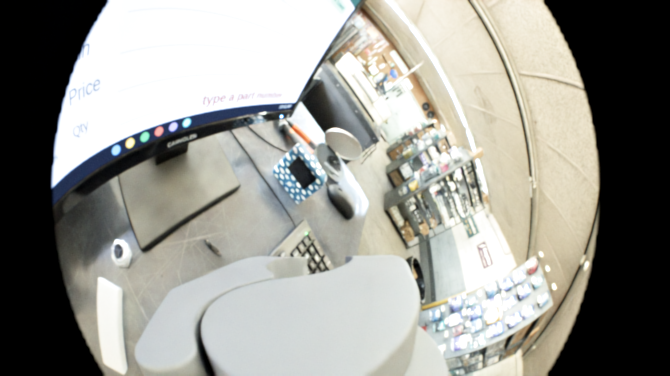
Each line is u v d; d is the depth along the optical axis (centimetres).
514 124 109.8
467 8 75.4
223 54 12.9
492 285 102.0
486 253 288.1
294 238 31.6
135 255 11.4
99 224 7.3
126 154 8.5
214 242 21.8
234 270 5.5
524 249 150.0
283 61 21.4
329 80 124.2
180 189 19.1
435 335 124.7
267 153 37.6
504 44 58.5
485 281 246.4
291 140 44.4
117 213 10.4
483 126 213.5
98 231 6.9
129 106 6.7
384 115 129.2
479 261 293.7
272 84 23.5
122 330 5.2
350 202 49.1
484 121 200.3
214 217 23.3
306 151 33.1
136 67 5.4
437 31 176.3
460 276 314.7
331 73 120.7
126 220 11.5
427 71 383.0
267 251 28.4
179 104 12.3
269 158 37.5
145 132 9.9
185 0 5.2
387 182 473.7
